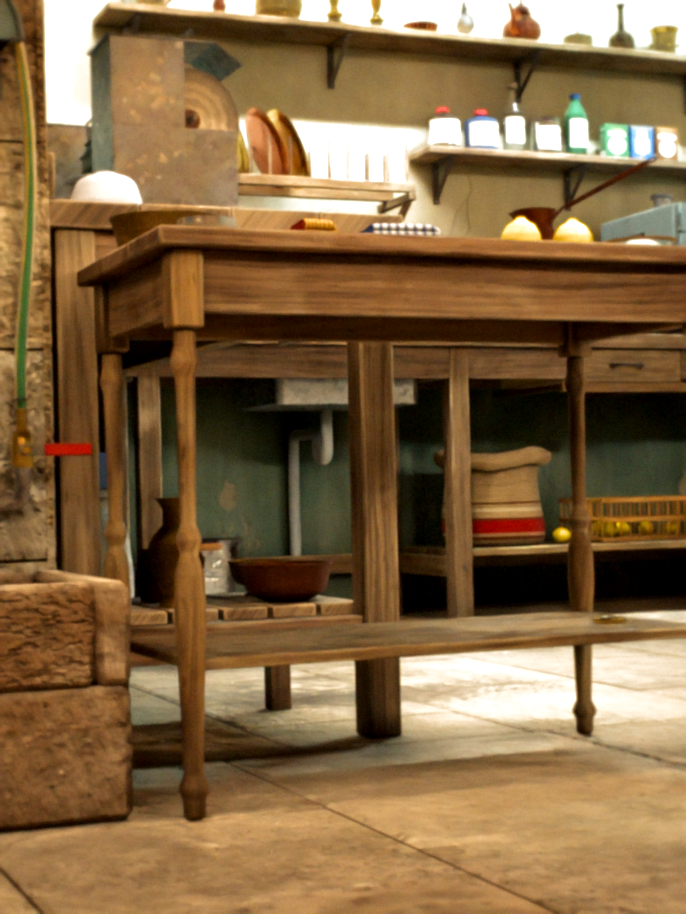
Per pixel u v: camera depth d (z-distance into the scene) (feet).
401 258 7.184
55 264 8.284
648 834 6.288
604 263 7.581
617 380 16.555
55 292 8.293
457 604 15.803
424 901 5.355
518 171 18.352
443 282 7.259
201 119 10.233
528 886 5.520
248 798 7.220
